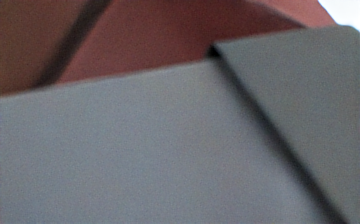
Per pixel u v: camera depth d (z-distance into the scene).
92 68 0.054
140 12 0.051
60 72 0.052
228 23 0.058
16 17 0.059
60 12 0.051
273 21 0.061
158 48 0.056
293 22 0.063
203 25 0.056
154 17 0.052
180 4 0.052
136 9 0.050
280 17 0.061
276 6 0.063
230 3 0.055
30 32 0.055
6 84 0.058
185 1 0.052
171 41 0.056
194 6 0.054
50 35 0.052
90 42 0.051
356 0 0.153
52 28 0.052
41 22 0.054
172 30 0.055
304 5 0.075
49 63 0.051
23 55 0.055
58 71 0.052
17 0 0.059
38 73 0.052
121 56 0.054
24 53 0.055
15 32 0.058
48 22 0.052
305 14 0.071
